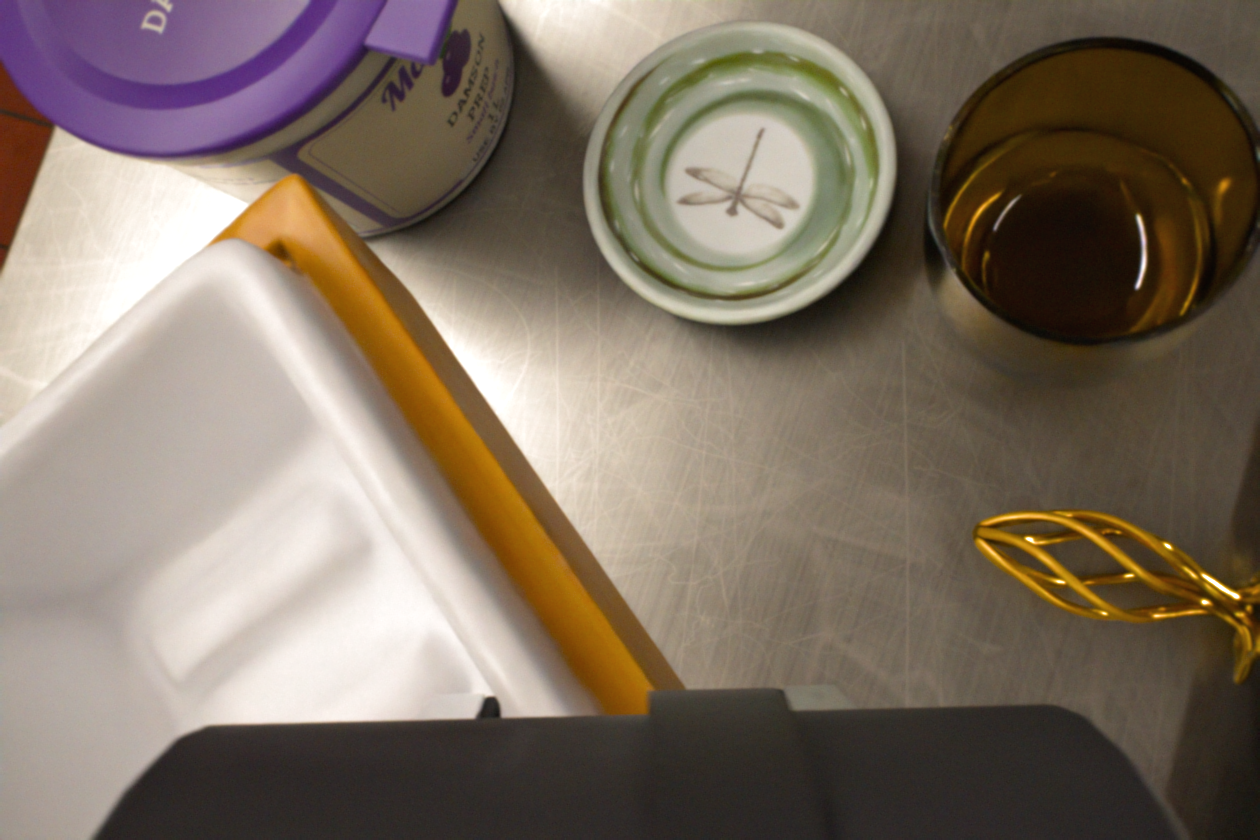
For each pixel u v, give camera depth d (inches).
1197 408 14.45
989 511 14.83
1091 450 14.65
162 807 2.09
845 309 15.50
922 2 15.76
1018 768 2.14
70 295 18.02
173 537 7.29
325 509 6.91
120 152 12.91
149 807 2.09
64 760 7.00
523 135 16.75
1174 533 14.34
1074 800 2.04
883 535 15.06
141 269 17.81
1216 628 14.12
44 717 7.05
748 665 15.23
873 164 14.94
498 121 16.44
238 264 5.87
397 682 6.81
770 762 2.09
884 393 15.27
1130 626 14.32
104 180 18.13
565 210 16.49
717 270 15.54
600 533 15.85
